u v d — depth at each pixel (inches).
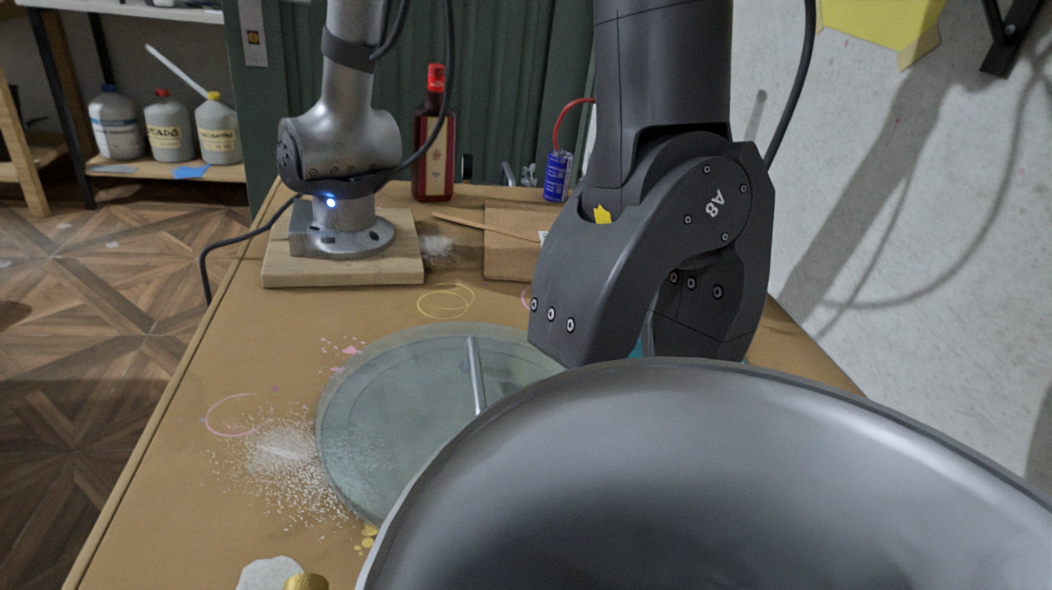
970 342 17.85
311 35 48.32
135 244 89.10
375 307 22.82
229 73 105.76
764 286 11.44
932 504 7.97
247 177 52.44
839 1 23.47
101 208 97.42
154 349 69.66
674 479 9.63
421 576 6.08
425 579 6.28
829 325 23.83
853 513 8.81
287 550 13.90
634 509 9.97
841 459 8.59
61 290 77.29
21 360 65.58
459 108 54.52
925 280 19.43
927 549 8.18
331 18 19.72
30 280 78.36
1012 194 16.66
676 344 12.82
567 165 32.73
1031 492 7.26
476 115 55.40
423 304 23.39
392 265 24.38
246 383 18.47
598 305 10.26
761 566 10.15
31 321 71.37
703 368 8.76
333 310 22.33
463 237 28.76
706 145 10.82
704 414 8.87
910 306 20.00
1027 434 16.17
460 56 52.20
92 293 77.52
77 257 84.39
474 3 49.90
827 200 24.05
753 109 29.33
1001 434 16.88
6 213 92.46
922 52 19.60
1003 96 16.95
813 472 8.91
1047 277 15.72
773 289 27.53
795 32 26.20
